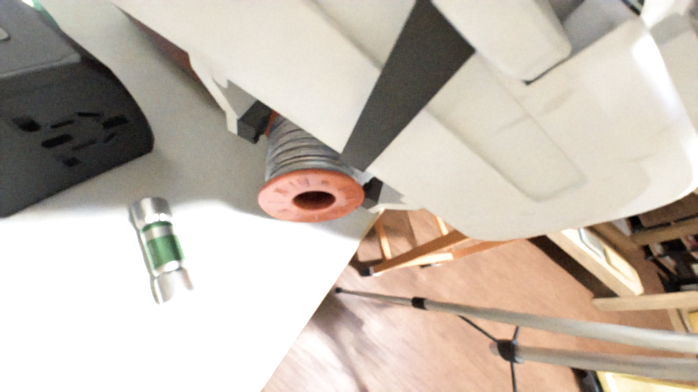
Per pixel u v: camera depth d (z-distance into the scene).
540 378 0.995
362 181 0.178
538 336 1.121
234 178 0.134
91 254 0.091
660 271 2.314
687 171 0.051
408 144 0.068
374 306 0.840
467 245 1.249
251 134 0.105
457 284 1.071
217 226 0.116
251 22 0.051
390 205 0.122
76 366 0.075
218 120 0.150
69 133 0.084
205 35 0.057
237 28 0.053
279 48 0.054
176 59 0.130
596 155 0.053
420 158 0.072
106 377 0.077
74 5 0.148
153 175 0.116
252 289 0.108
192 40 0.060
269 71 0.061
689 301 1.138
